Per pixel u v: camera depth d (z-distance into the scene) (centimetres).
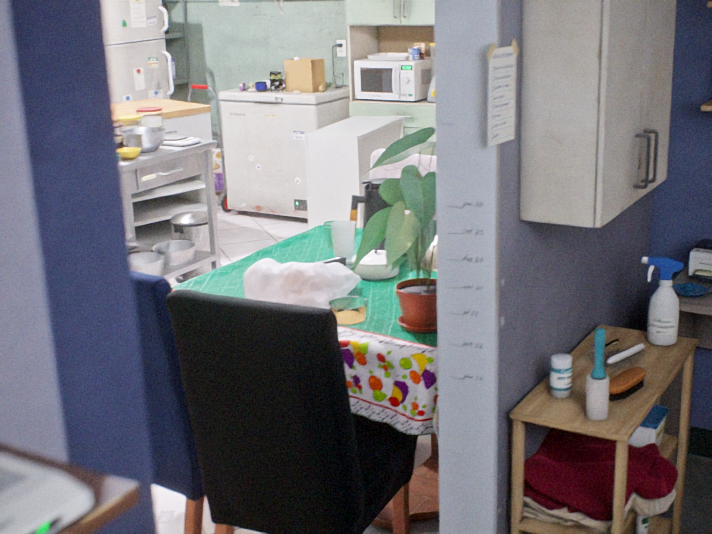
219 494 270.2
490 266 232.7
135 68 692.0
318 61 685.4
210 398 255.3
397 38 701.4
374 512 272.0
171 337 266.1
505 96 224.5
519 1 225.1
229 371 248.1
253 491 261.5
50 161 103.0
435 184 256.6
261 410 248.7
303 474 252.7
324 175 606.6
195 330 247.4
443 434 252.4
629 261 330.5
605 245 305.0
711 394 353.7
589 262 293.3
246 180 717.7
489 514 251.7
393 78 664.1
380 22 660.5
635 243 334.1
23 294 102.1
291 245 359.9
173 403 274.6
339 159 599.6
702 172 334.7
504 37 220.4
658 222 347.0
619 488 237.1
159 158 497.7
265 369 242.8
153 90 710.1
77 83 104.8
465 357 242.9
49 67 101.4
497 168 226.1
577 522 251.7
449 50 223.4
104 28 107.1
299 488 255.3
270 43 759.1
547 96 229.2
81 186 107.1
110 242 111.9
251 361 243.6
